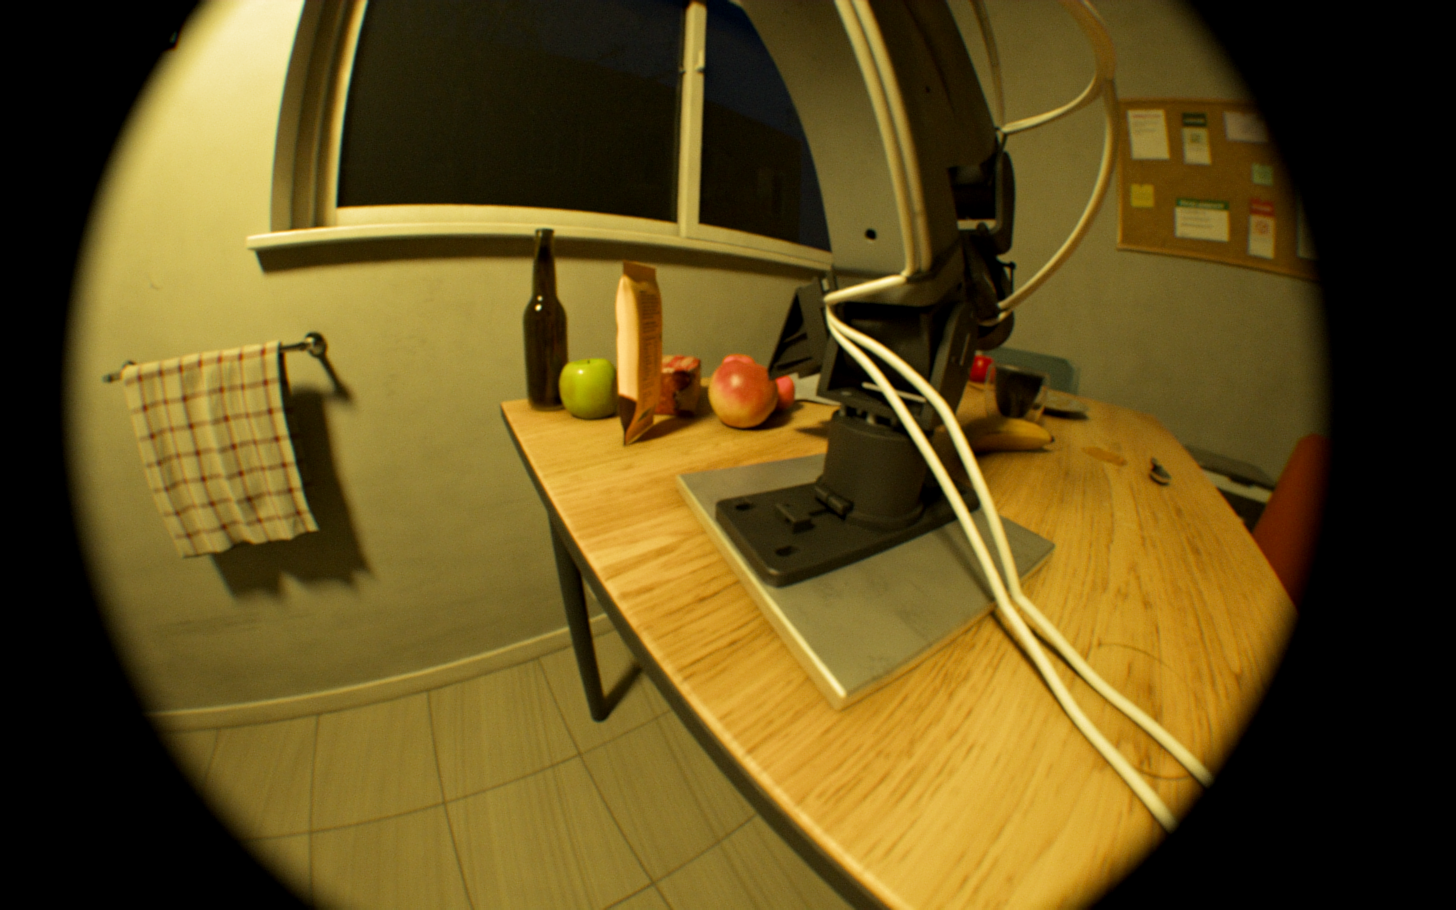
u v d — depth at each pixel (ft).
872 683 0.365
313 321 1.416
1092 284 3.312
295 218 1.385
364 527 1.772
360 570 1.777
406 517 1.933
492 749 1.806
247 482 1.156
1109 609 0.414
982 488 0.459
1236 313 1.802
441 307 1.839
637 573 0.624
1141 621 0.361
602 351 2.507
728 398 1.313
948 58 0.465
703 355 3.018
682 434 1.329
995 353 3.909
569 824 1.418
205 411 0.981
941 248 0.492
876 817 0.229
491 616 2.403
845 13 0.287
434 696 2.086
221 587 1.165
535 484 1.017
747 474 0.939
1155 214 2.405
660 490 0.928
